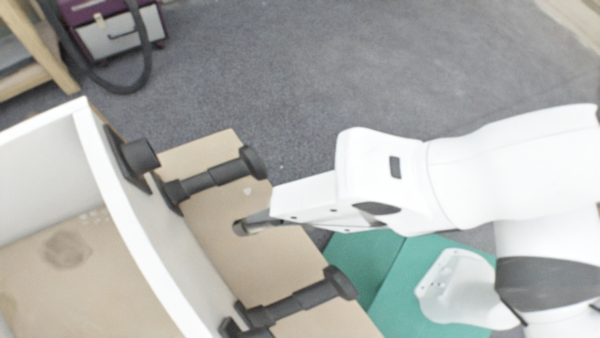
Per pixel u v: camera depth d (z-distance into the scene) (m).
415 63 1.475
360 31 1.527
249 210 0.553
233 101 1.271
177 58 1.337
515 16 1.870
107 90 1.237
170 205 0.439
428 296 0.641
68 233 0.497
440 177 0.205
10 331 0.399
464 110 1.390
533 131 0.168
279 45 1.423
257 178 0.506
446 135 1.319
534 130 0.167
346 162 0.207
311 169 1.188
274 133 1.231
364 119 1.301
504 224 0.241
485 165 0.185
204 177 0.484
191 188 0.478
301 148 1.218
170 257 0.267
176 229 0.392
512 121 0.187
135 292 0.474
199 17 1.464
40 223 0.461
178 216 0.483
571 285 0.172
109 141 0.289
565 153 0.151
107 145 0.278
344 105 1.318
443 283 0.636
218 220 0.541
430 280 0.687
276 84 1.326
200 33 1.414
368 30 1.539
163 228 0.318
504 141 0.179
